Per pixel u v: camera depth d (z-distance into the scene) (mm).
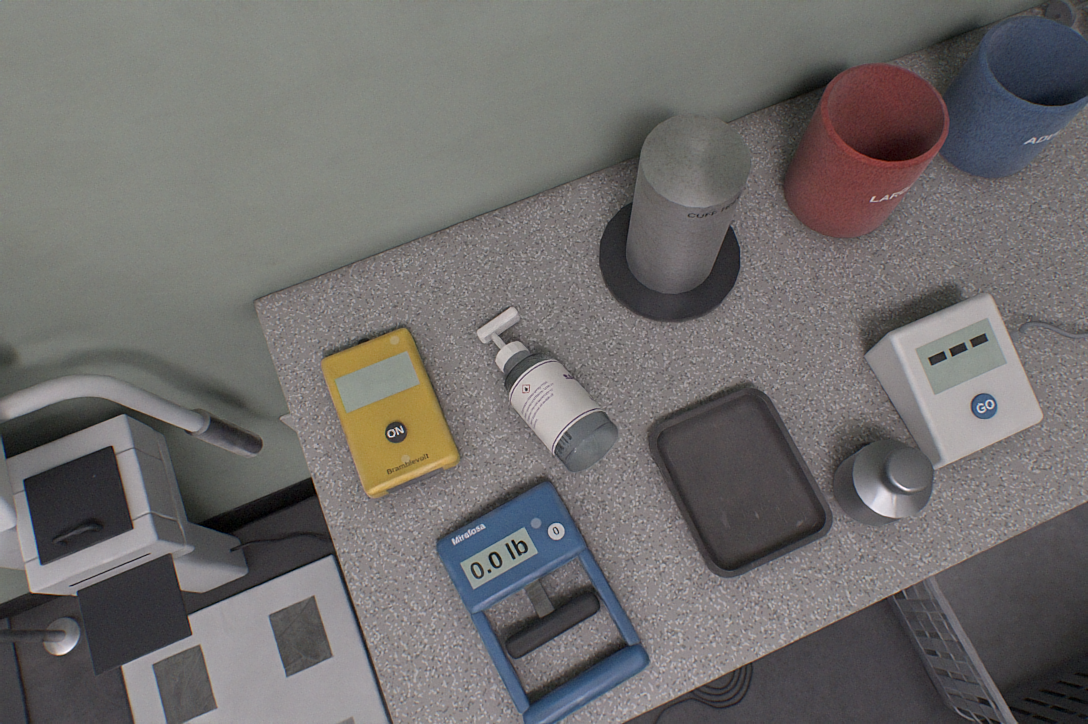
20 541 873
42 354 824
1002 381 804
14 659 1523
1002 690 1502
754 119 973
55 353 832
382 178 793
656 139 728
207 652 1472
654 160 721
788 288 896
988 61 924
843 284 897
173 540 912
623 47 764
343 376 830
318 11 583
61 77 545
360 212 829
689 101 897
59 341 816
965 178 943
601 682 729
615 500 815
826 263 906
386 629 774
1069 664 1500
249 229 779
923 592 1564
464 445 836
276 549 1558
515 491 819
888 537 802
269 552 1556
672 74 837
